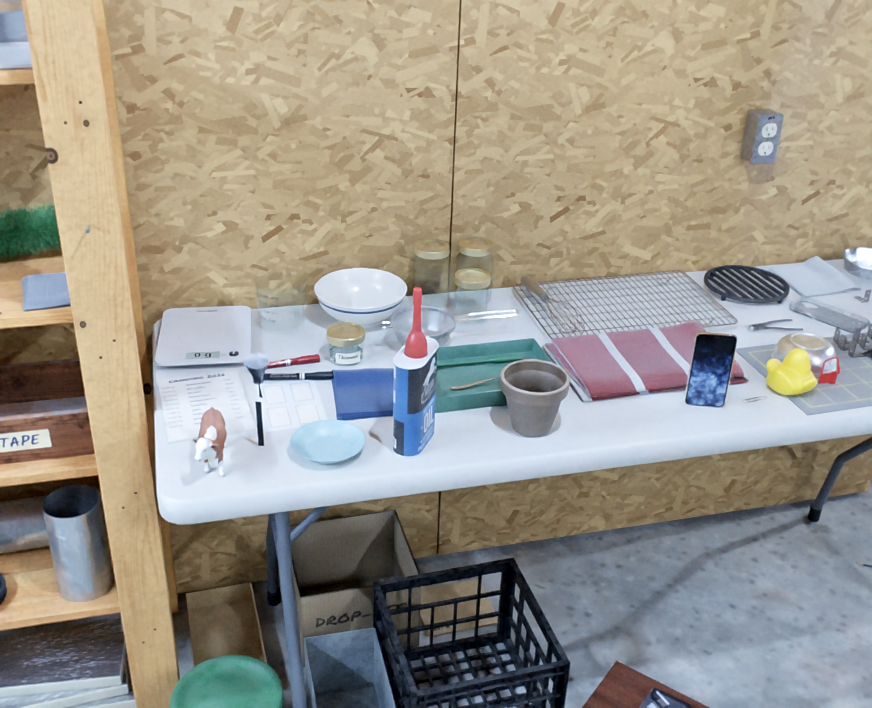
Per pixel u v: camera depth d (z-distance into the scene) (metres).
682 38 1.994
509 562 2.143
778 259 2.317
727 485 2.630
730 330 2.011
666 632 2.302
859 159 2.241
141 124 1.808
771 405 1.767
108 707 2.042
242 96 1.830
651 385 1.783
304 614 2.100
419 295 1.501
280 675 2.153
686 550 2.555
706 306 2.062
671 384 1.790
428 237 2.063
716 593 2.421
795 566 2.516
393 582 2.075
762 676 2.196
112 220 1.503
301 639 2.140
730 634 2.303
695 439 1.676
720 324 1.996
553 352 1.873
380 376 1.782
